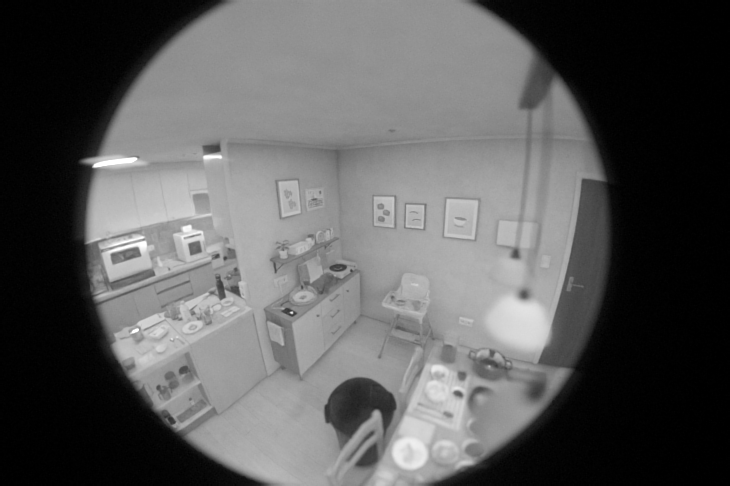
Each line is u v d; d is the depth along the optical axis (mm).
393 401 1475
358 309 3067
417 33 451
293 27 416
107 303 2258
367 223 2937
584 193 1680
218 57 499
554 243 1908
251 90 759
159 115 880
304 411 1922
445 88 810
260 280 2130
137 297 2592
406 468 884
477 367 1375
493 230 2182
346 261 3018
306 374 2340
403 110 1152
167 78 550
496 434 364
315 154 2584
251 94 799
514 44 440
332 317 2465
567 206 1785
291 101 929
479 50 505
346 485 1299
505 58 527
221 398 1864
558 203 1822
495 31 402
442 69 641
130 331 1532
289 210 2320
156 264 3117
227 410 1893
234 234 1939
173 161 3064
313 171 2588
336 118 1295
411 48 520
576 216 1750
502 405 393
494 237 2192
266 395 2080
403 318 2830
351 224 3074
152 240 3245
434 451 950
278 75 655
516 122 1361
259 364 2226
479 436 393
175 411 1639
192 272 3213
